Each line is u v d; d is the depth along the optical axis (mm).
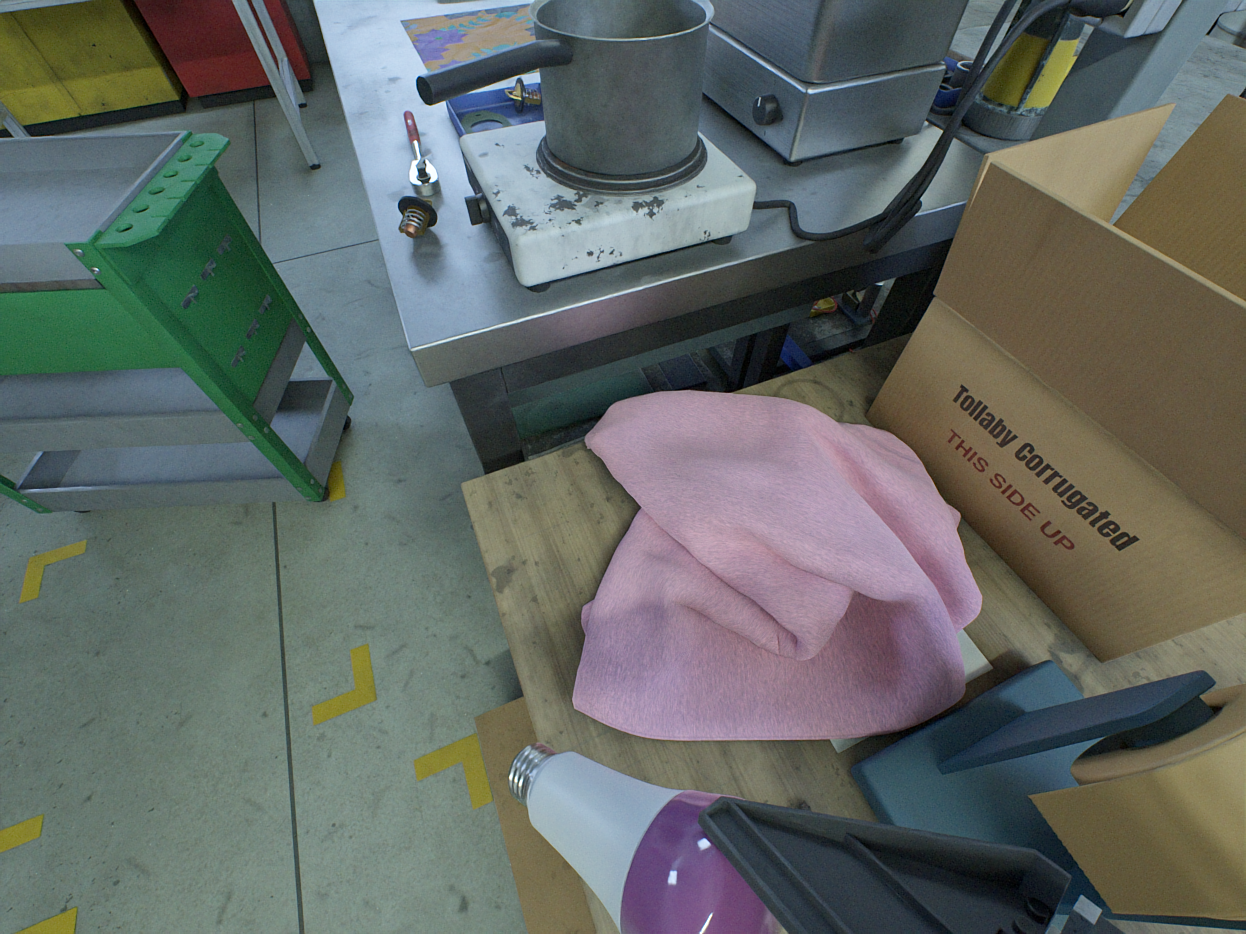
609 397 1400
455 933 901
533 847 784
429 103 323
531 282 453
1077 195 405
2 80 2368
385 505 1387
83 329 850
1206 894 190
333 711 1100
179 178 837
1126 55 435
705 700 368
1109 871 220
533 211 439
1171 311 265
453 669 1152
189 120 2694
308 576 1273
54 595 1241
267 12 2466
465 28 872
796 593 368
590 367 554
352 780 1030
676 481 421
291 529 1345
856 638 391
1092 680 382
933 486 437
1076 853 231
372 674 1143
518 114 679
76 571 1276
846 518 393
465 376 478
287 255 2019
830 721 360
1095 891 266
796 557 367
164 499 1269
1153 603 340
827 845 171
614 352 551
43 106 2485
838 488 412
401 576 1274
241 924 904
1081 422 341
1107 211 438
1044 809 241
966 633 401
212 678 1137
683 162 467
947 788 324
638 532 427
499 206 445
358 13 920
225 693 1120
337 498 1397
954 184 589
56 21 2303
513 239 422
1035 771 330
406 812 1001
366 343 1739
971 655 392
